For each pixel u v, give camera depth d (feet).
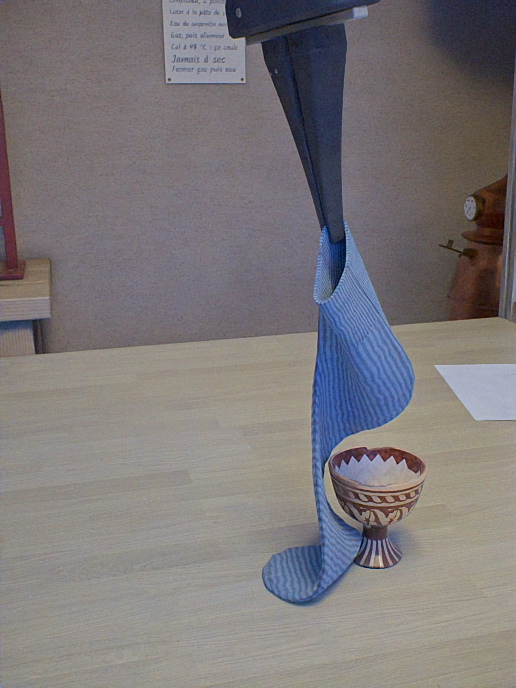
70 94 6.304
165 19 6.333
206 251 6.915
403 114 7.073
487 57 7.144
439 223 7.435
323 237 1.660
